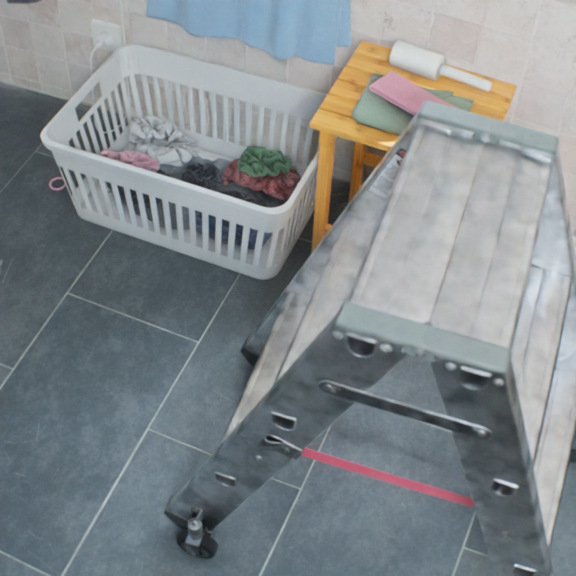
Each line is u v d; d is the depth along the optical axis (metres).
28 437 1.803
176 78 2.206
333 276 1.397
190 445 1.808
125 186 1.981
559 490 1.439
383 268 1.117
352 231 1.456
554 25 1.721
